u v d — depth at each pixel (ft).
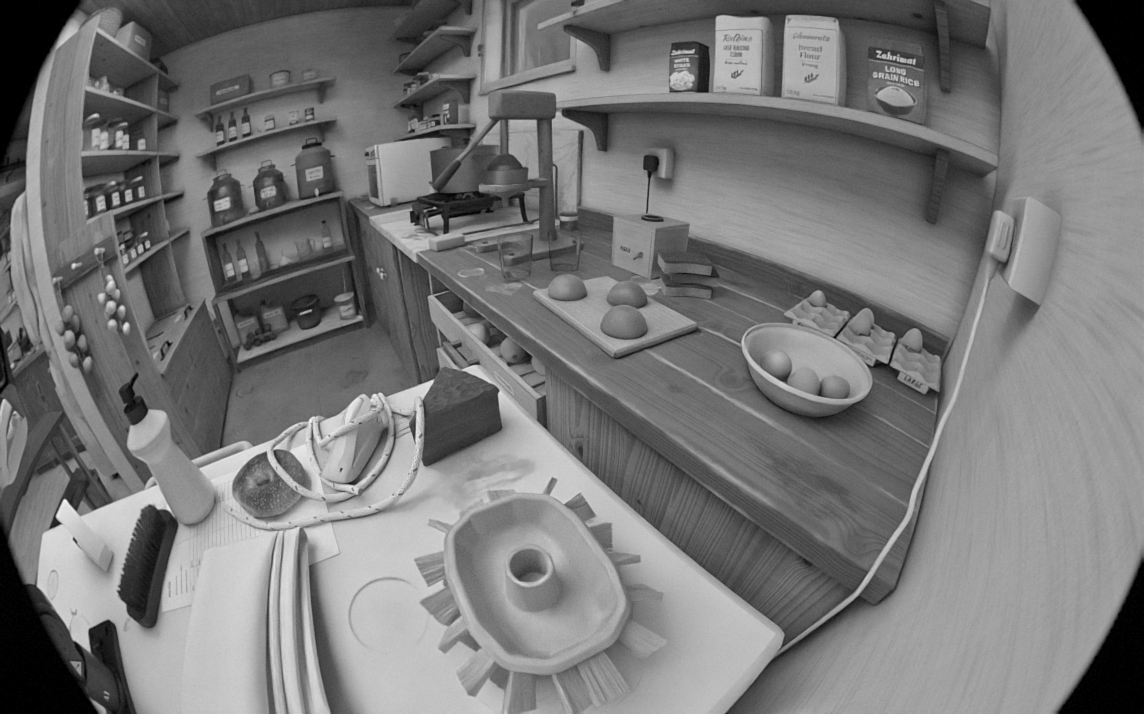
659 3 2.092
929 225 1.642
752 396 1.544
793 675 0.944
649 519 1.782
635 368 1.725
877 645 0.549
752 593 1.315
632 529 1.059
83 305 1.544
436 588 0.850
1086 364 0.192
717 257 3.086
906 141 1.343
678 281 2.447
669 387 1.601
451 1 4.780
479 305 2.413
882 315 2.066
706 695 0.596
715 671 0.650
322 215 7.582
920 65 1.033
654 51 2.813
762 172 2.545
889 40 1.112
